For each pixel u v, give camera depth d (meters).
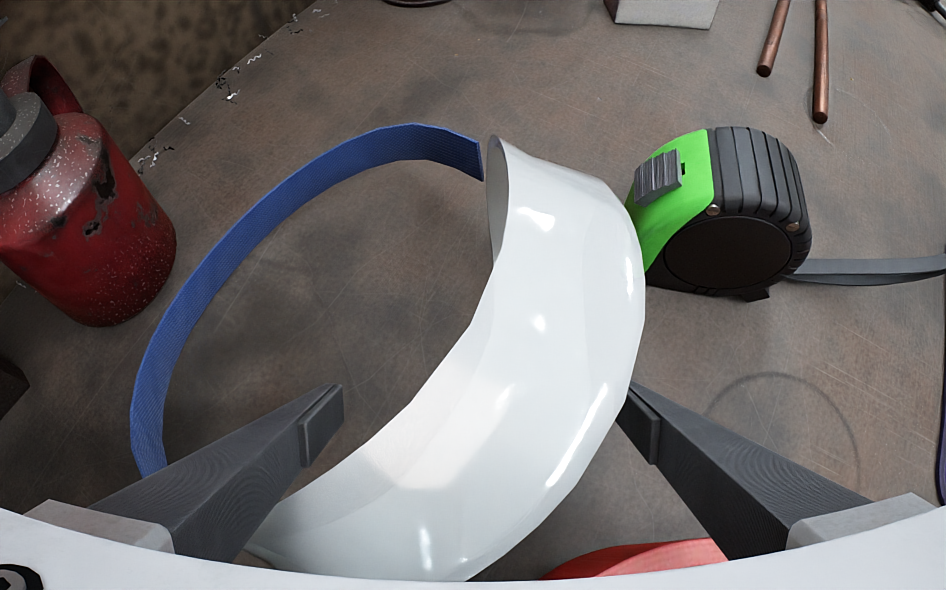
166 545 0.052
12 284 0.230
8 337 0.199
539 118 0.262
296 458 0.103
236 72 0.287
